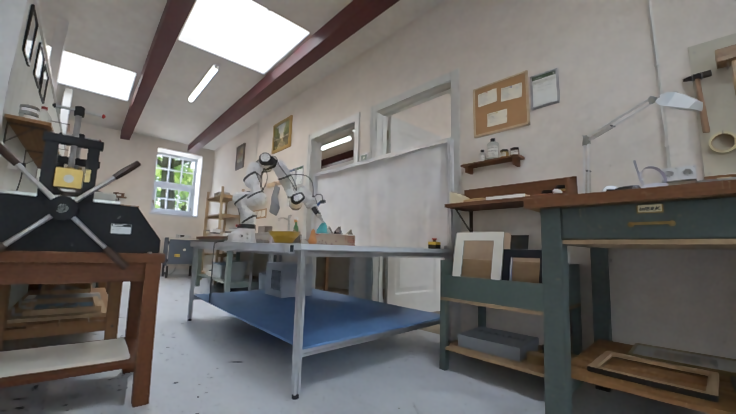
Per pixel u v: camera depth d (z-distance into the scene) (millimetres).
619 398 1475
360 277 3177
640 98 1663
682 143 1519
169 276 6263
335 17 2972
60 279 1155
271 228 4500
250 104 4568
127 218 1313
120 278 1282
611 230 1021
